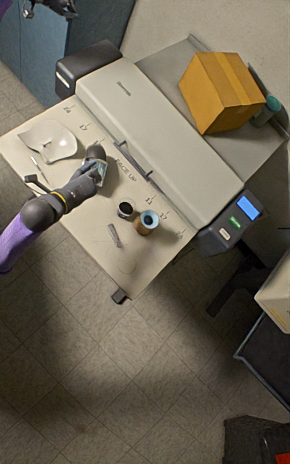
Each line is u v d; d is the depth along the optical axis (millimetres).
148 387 1674
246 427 1498
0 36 1726
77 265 1758
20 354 1522
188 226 1022
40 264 1695
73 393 1543
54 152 945
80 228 900
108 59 1036
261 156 1236
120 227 942
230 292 1897
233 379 1844
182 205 979
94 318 1699
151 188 1022
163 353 1761
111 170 994
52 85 1669
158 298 1852
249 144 1235
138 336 1745
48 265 1707
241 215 1008
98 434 1504
